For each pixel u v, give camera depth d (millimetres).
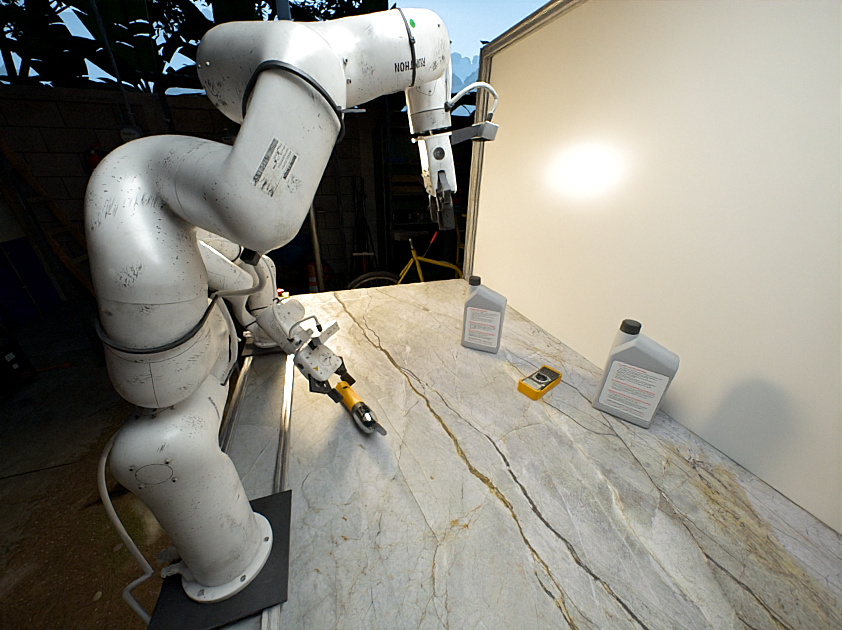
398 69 370
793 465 592
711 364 702
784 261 568
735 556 512
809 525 558
